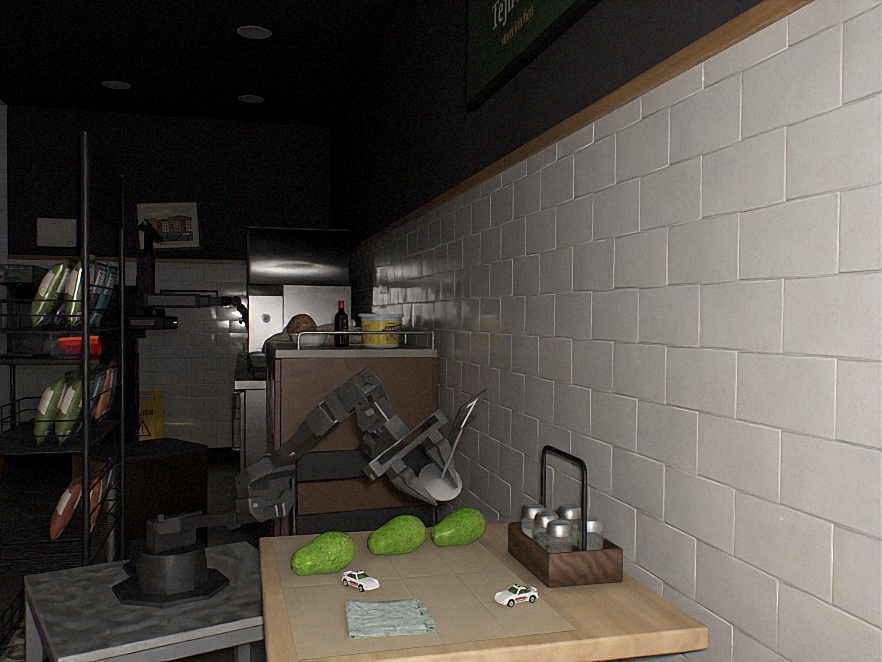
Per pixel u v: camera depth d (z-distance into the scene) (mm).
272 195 6492
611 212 1577
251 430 3866
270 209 6491
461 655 1015
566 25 1759
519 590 1183
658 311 1398
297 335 2781
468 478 2570
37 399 6095
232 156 6407
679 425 1330
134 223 6235
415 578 1298
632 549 1490
